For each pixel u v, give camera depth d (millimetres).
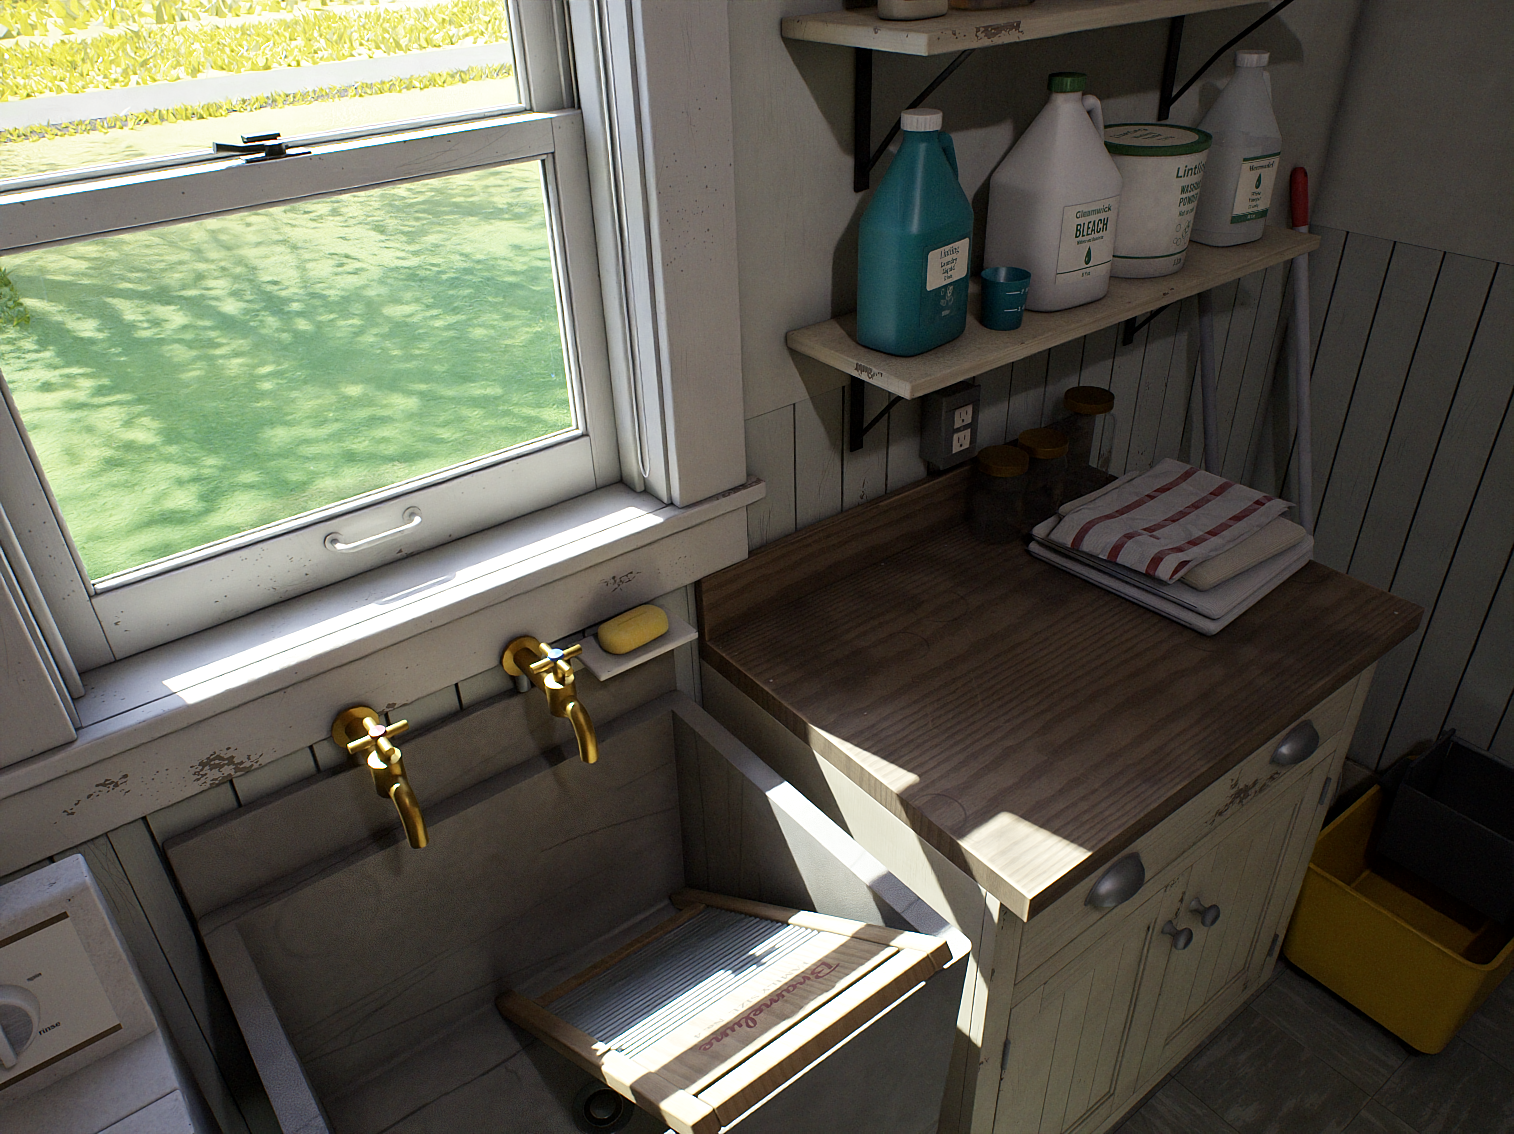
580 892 1473
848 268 1386
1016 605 1530
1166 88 1611
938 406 1551
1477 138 1775
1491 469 1932
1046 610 1518
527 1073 1364
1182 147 1395
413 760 1263
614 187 1159
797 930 1258
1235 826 1497
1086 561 1560
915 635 1478
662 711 1439
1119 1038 1593
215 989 1254
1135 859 1303
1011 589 1564
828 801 1360
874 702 1363
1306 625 1469
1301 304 1986
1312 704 1373
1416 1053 1903
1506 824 2013
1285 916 1844
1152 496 1613
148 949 1180
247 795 1176
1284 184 1925
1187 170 1418
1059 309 1387
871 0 1240
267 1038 1048
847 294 1403
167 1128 918
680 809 1526
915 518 1646
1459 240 1847
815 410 1456
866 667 1423
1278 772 1512
